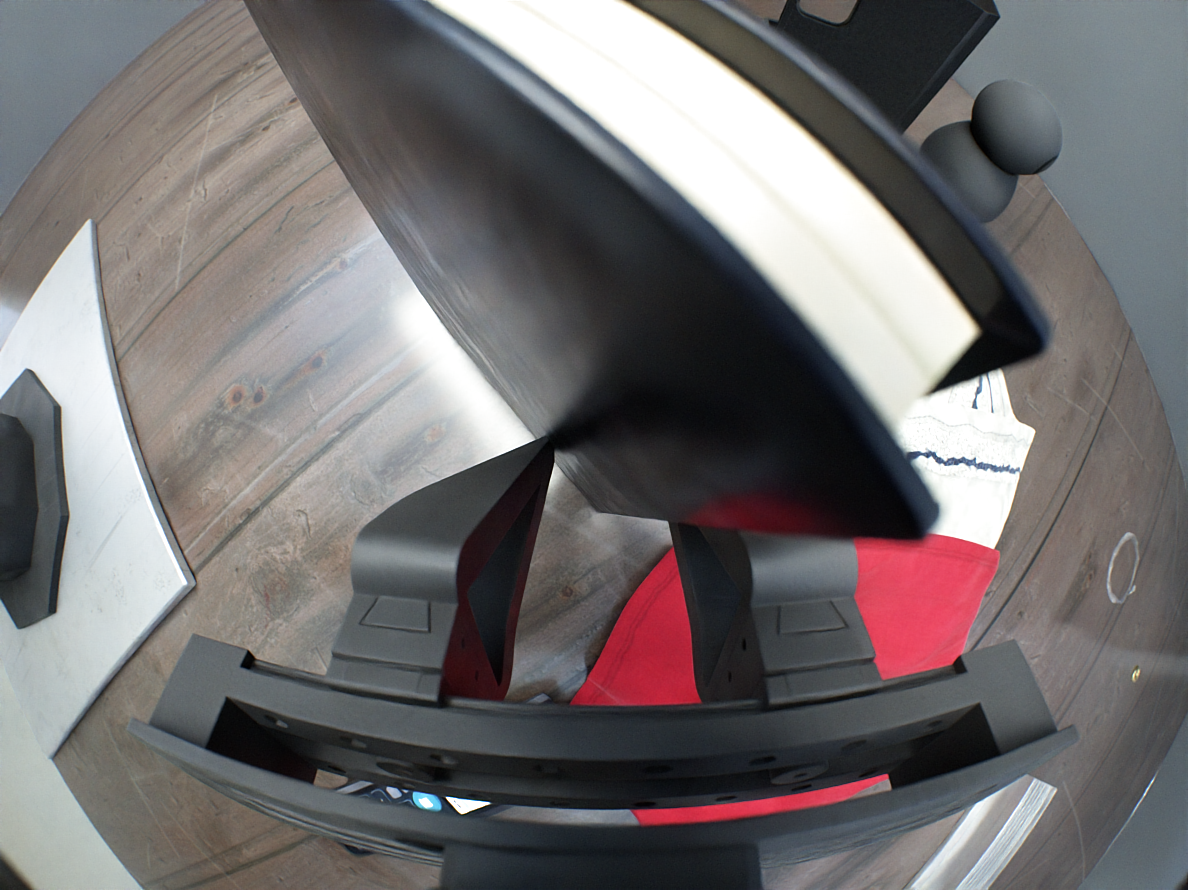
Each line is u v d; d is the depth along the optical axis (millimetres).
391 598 72
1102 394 265
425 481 222
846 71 170
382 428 224
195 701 51
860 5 129
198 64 259
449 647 66
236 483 214
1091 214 266
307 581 210
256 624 203
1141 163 178
